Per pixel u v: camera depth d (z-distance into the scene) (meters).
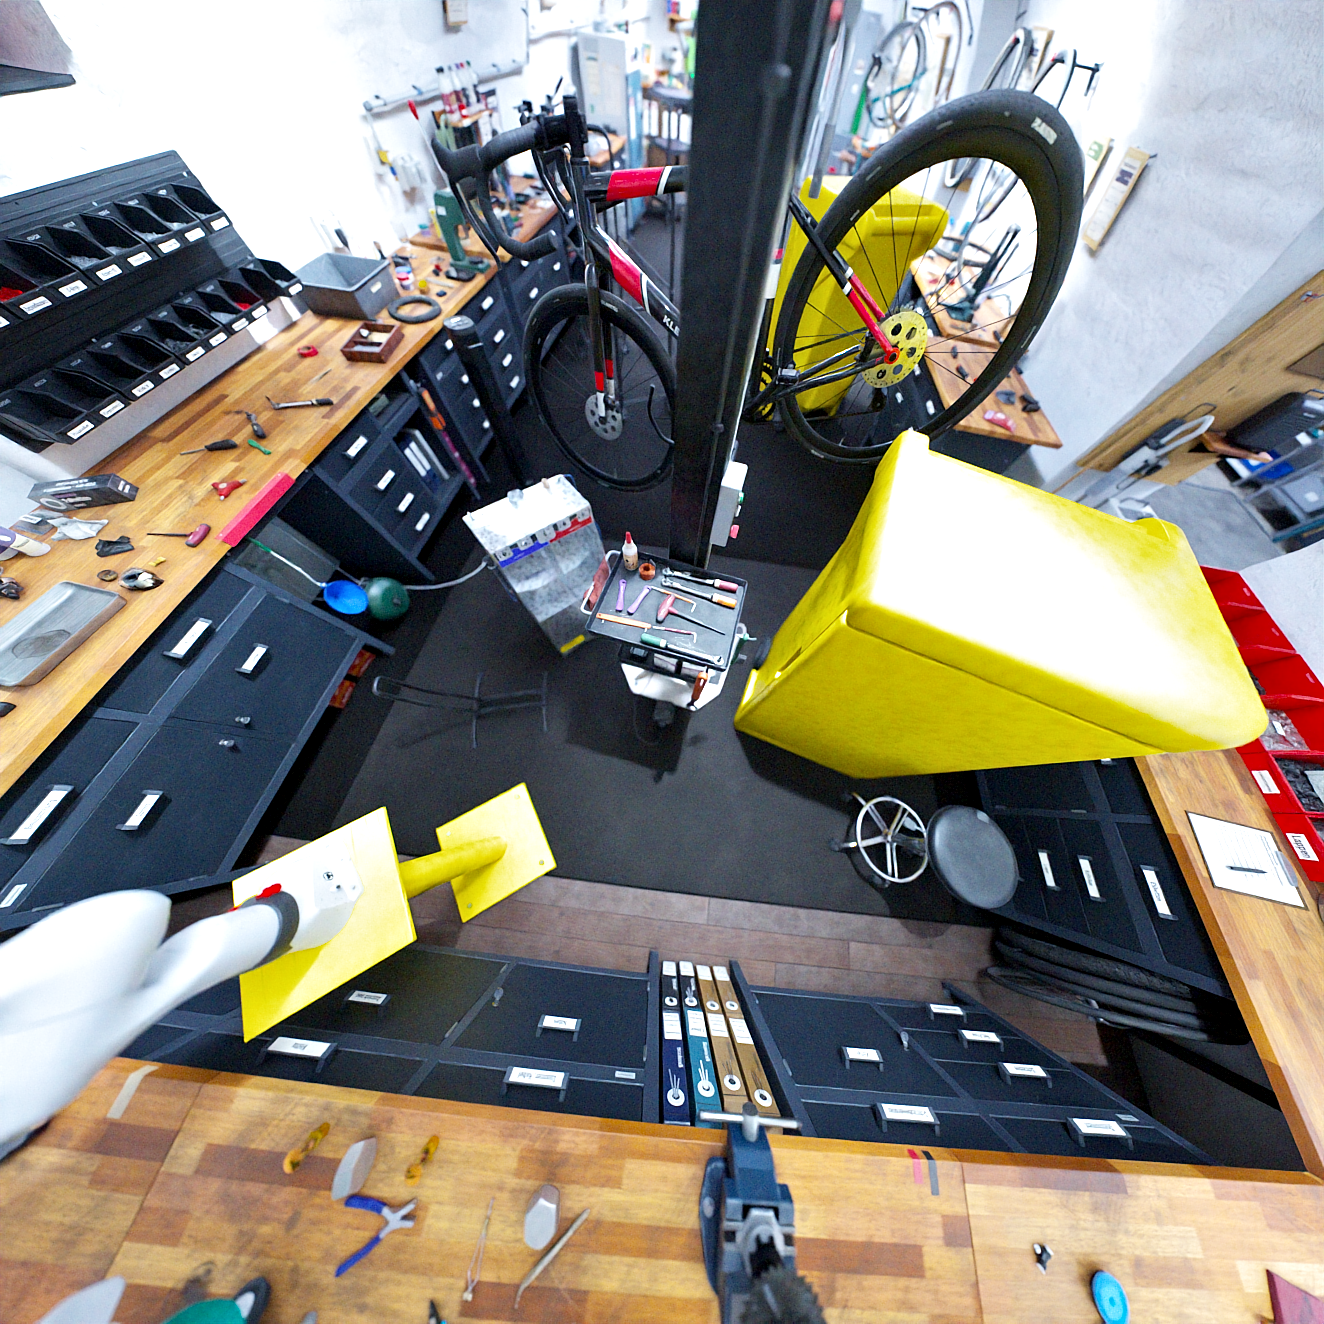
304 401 1.312
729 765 1.703
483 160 0.629
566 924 1.371
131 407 1.166
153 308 1.167
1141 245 1.655
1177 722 0.580
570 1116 0.613
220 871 1.166
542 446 2.585
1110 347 1.786
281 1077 0.629
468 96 2.101
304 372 1.418
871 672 0.824
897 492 0.725
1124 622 0.614
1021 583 0.629
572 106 0.649
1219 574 1.264
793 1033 0.970
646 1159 0.583
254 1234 0.507
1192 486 3.287
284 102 1.409
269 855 1.366
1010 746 0.865
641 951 1.357
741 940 1.404
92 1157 0.522
